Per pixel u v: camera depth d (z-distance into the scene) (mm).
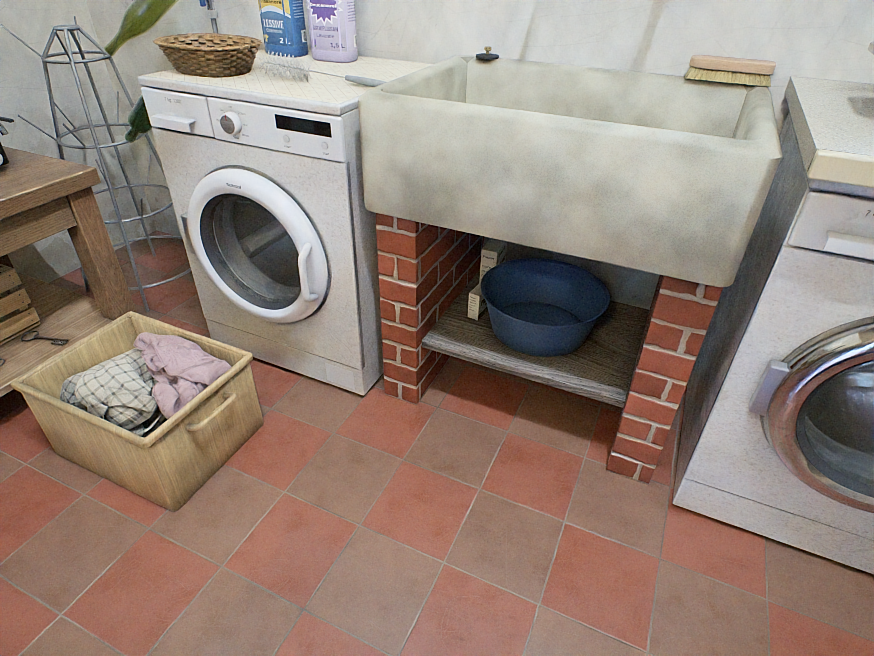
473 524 1297
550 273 1638
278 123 1232
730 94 1270
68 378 1365
